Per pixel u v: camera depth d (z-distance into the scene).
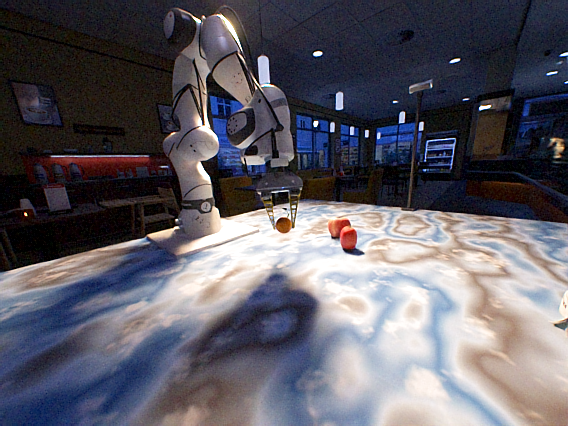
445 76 5.380
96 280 0.533
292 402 0.239
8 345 0.340
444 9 2.936
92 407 0.244
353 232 0.618
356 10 2.868
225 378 0.270
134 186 3.317
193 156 0.717
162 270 0.569
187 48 0.636
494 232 0.731
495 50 4.117
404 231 0.784
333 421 0.220
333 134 8.539
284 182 0.496
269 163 0.495
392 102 7.609
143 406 0.243
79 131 3.156
